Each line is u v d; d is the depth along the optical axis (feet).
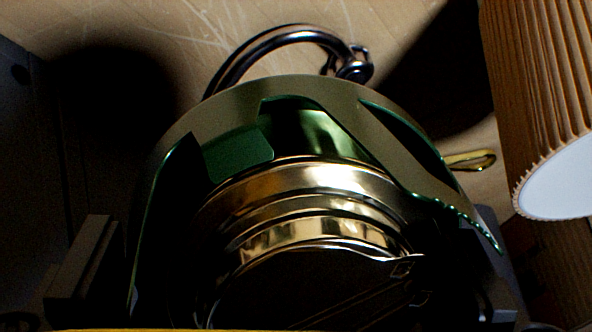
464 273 0.502
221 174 0.526
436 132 1.497
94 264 0.476
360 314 0.550
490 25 1.025
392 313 0.548
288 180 0.534
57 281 0.446
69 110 1.039
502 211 2.006
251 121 0.521
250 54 1.079
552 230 1.917
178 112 1.227
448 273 0.543
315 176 0.536
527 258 2.013
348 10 1.084
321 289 0.528
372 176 0.544
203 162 0.603
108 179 1.065
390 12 1.110
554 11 0.920
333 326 0.553
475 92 1.387
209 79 1.162
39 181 0.929
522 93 0.944
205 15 1.025
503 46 0.987
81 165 1.018
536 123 0.913
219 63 1.131
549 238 1.929
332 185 0.543
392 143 0.510
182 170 0.647
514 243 2.052
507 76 0.982
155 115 1.221
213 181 0.528
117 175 1.090
